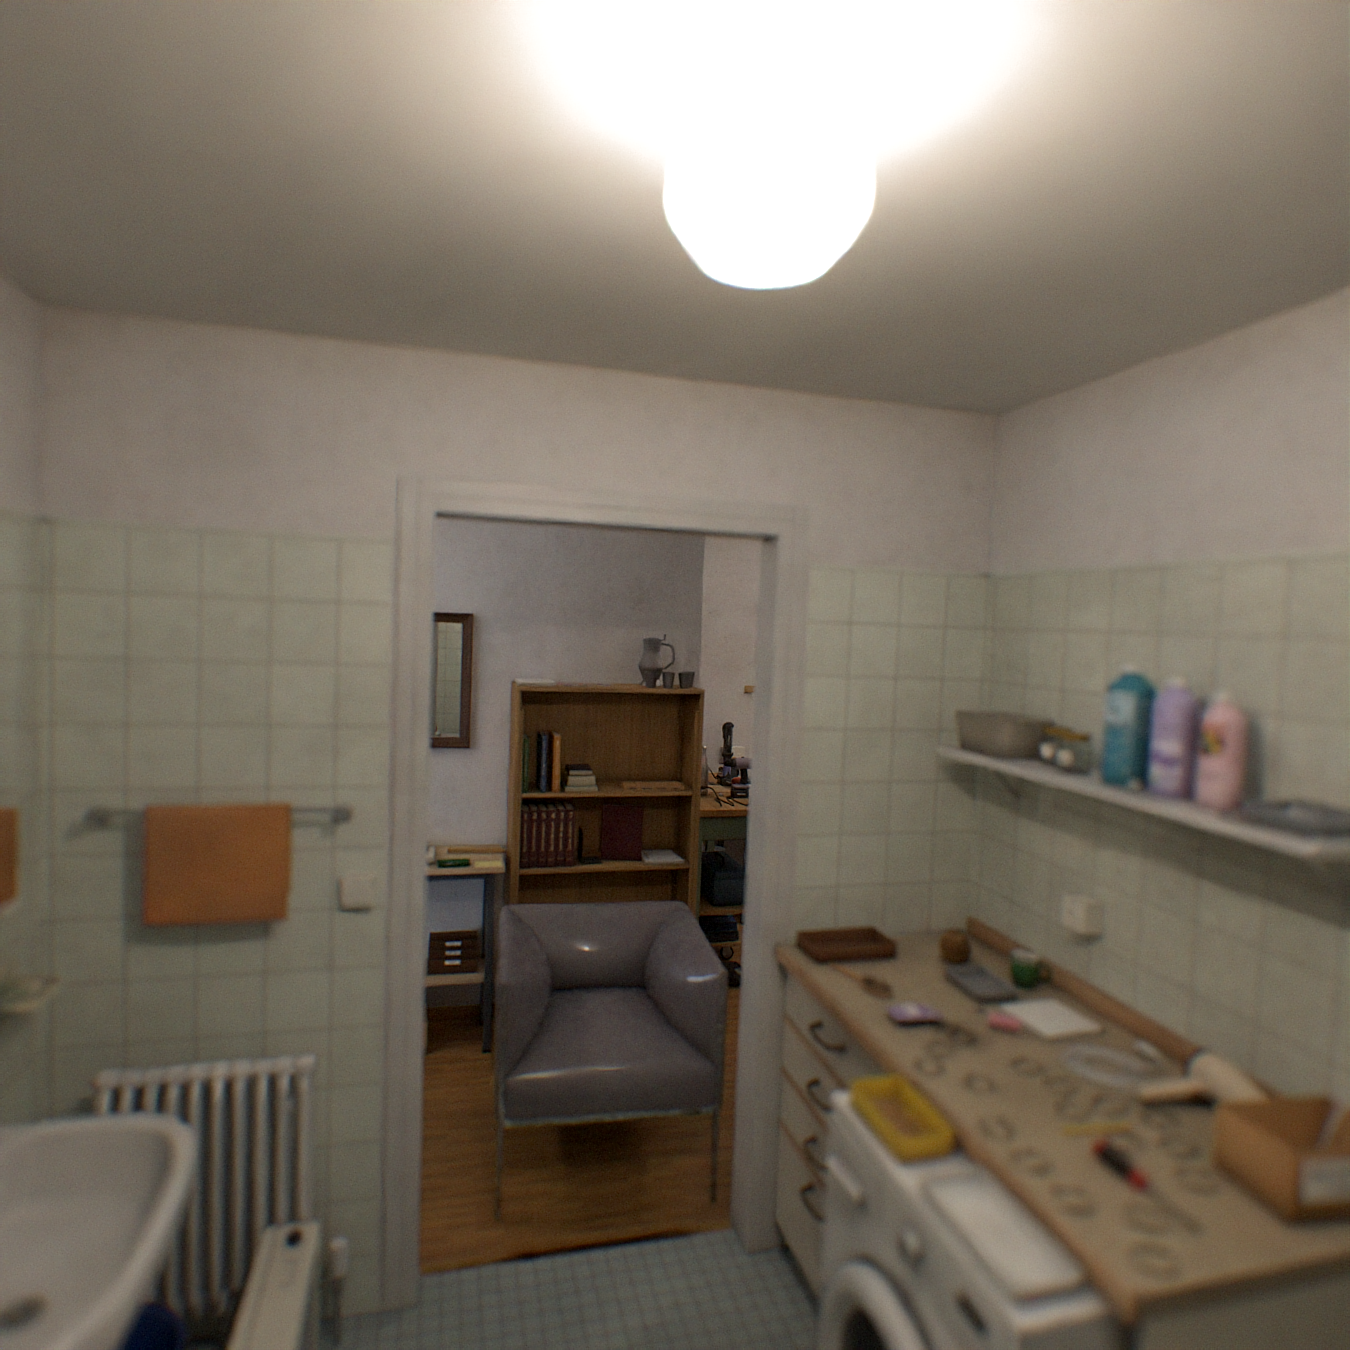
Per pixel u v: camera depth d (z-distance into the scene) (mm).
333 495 2071
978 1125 1560
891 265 1516
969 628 2539
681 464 2288
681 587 3981
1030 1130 1550
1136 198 1251
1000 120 1075
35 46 1000
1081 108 1043
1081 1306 1208
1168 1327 1186
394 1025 2169
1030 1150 1479
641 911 3224
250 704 2050
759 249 1064
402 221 1419
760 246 1065
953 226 1361
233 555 2022
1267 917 1656
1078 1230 1291
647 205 1333
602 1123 3076
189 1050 2059
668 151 1177
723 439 2313
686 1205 2658
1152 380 1962
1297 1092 1588
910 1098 1682
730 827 4197
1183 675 1859
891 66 980
